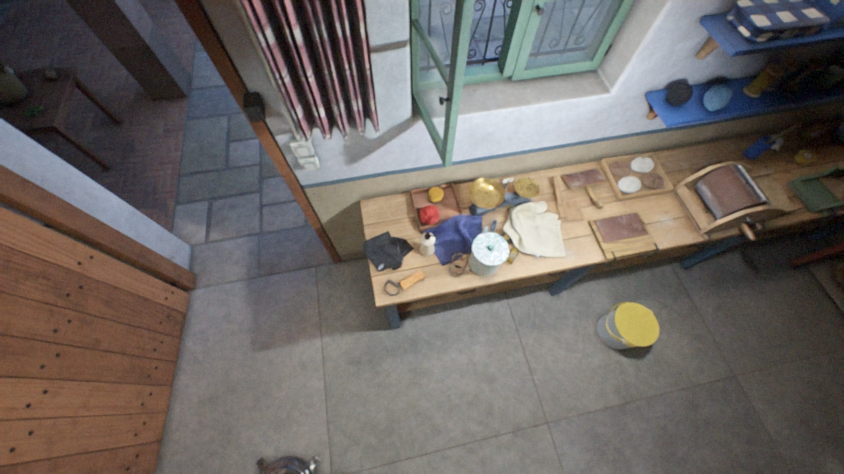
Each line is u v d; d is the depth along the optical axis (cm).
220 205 261.6
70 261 150.0
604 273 244.4
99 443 155.1
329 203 175.3
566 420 202.2
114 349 167.4
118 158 278.6
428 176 172.5
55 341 140.5
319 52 91.5
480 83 147.7
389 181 169.3
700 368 217.2
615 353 219.9
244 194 267.0
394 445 194.3
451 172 173.6
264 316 224.9
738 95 149.5
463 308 230.5
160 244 212.7
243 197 265.3
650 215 175.2
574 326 226.9
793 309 236.1
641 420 203.3
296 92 104.1
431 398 205.5
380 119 132.0
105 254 173.9
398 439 195.7
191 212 258.2
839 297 231.2
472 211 171.3
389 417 200.5
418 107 134.2
